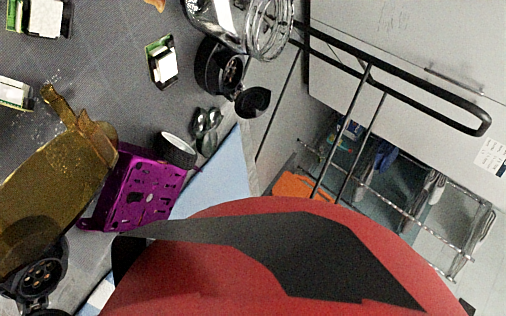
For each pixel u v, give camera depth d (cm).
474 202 301.1
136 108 43.0
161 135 44.9
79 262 45.6
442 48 173.9
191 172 57.6
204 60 46.4
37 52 31.4
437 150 212.4
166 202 47.7
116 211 40.7
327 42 150.3
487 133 182.1
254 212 6.0
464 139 194.2
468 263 275.8
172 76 43.4
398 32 186.6
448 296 5.2
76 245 44.0
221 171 64.3
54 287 37.9
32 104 29.5
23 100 27.7
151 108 44.9
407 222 273.1
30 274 35.7
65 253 37.9
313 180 337.8
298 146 325.9
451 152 205.7
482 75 167.1
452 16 161.8
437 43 174.3
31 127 33.7
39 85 32.7
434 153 215.4
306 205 6.3
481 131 136.9
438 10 164.9
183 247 5.5
